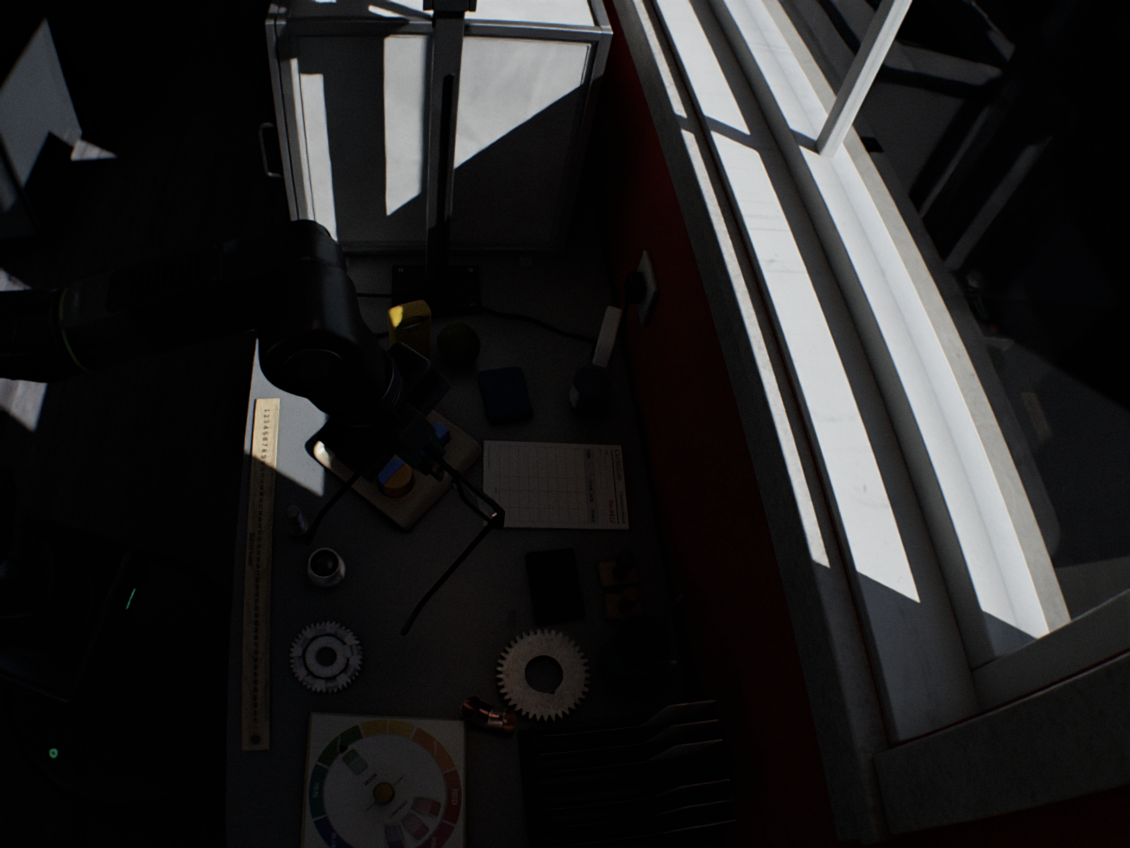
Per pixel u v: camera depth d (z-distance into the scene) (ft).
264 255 1.844
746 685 2.751
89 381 6.581
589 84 3.567
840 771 1.991
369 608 3.318
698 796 2.859
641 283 3.791
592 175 4.973
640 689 3.303
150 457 6.297
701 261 3.016
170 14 9.860
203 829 4.858
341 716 3.012
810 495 2.211
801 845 2.273
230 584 5.850
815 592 2.071
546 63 3.441
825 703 2.095
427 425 2.146
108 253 7.386
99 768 4.247
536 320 4.267
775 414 2.346
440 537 3.544
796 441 2.305
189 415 6.567
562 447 3.864
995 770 1.360
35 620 2.901
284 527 3.450
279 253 1.843
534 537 3.613
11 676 3.030
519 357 4.141
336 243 1.934
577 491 3.748
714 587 3.071
